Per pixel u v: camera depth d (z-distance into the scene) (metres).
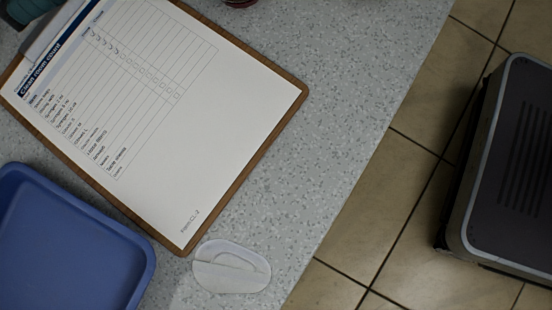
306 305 1.395
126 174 0.555
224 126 0.567
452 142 1.495
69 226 0.545
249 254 0.543
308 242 0.547
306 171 0.563
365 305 1.396
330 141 0.570
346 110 0.578
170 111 0.571
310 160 0.566
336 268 1.418
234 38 0.591
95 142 0.562
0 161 0.561
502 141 1.206
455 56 1.553
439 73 1.540
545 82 1.241
